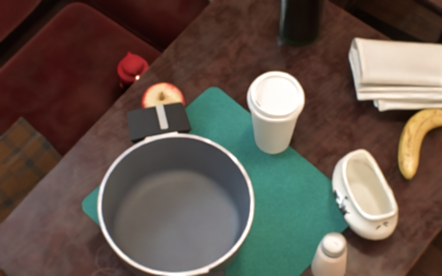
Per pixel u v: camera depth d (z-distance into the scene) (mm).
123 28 2321
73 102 2208
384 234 1765
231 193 1839
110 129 1926
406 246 1820
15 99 2209
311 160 1899
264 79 1803
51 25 2309
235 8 2057
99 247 1816
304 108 1950
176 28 2307
